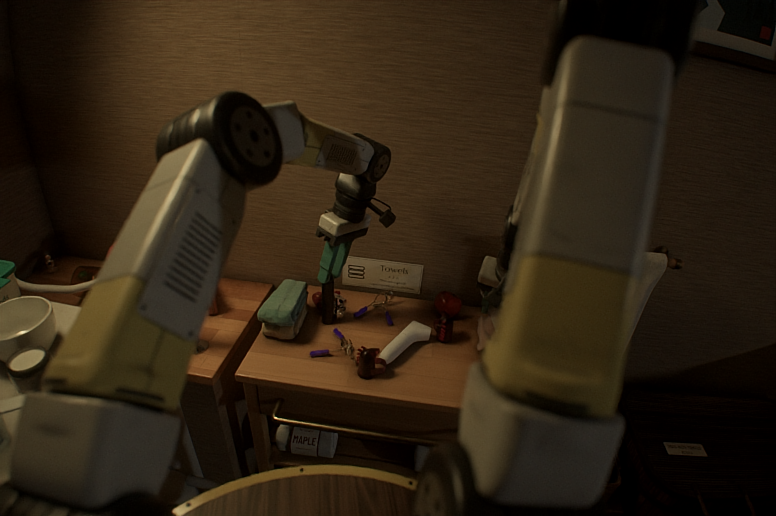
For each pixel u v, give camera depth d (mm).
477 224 939
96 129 921
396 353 827
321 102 844
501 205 911
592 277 255
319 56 801
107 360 264
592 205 259
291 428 940
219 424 873
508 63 770
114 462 241
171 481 675
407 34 765
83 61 844
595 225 257
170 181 361
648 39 258
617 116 260
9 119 883
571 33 271
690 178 832
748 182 818
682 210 867
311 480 526
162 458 288
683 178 834
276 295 865
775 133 760
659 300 983
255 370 789
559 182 263
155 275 309
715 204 851
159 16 787
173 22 791
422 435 817
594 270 255
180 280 328
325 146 587
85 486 225
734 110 753
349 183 758
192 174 361
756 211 845
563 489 252
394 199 931
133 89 867
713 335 1015
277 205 970
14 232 949
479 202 913
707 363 1061
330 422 828
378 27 764
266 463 931
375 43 779
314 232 995
